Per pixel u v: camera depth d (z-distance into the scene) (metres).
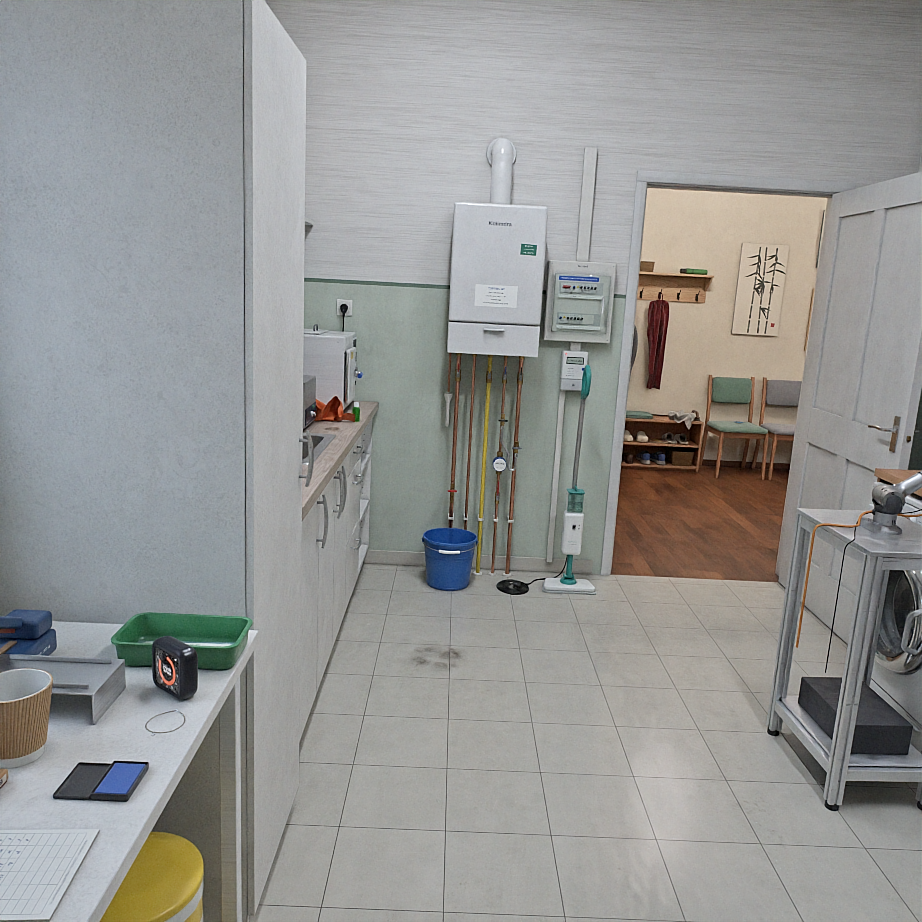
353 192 3.983
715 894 2.063
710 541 5.122
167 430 1.586
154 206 1.498
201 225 1.506
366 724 2.775
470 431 4.145
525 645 3.464
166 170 1.485
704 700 3.068
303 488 2.355
